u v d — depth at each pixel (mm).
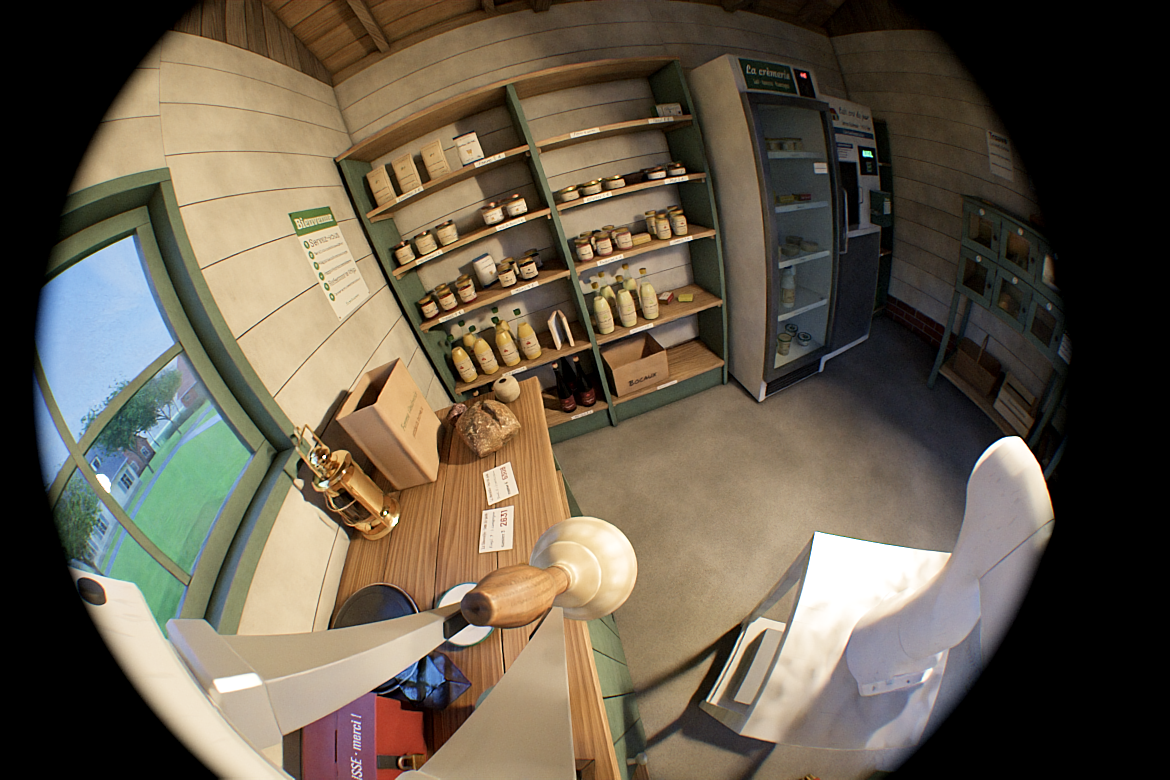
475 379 1708
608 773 184
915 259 1264
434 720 281
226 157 395
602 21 966
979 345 792
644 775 427
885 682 123
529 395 934
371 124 1140
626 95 1242
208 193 361
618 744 317
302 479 579
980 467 96
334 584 528
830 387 1560
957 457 721
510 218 1420
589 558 171
